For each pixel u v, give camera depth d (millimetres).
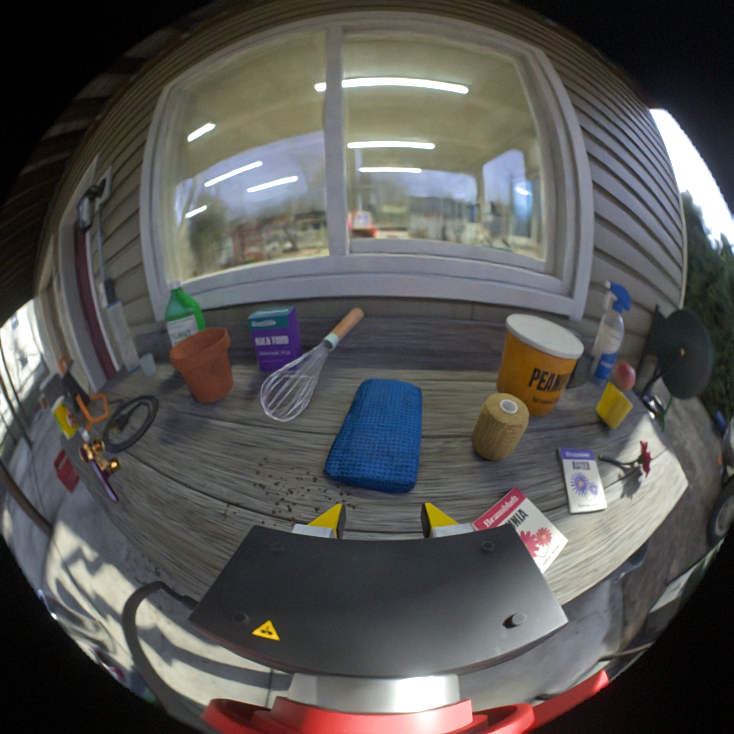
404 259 496
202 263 6198
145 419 322
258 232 5786
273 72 426
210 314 603
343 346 548
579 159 211
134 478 212
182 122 256
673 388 261
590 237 340
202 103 467
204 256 6175
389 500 239
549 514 181
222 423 343
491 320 538
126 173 262
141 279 533
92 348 969
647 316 386
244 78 386
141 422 322
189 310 415
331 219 466
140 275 525
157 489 212
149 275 518
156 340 590
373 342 535
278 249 5668
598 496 164
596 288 430
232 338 562
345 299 562
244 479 257
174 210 482
